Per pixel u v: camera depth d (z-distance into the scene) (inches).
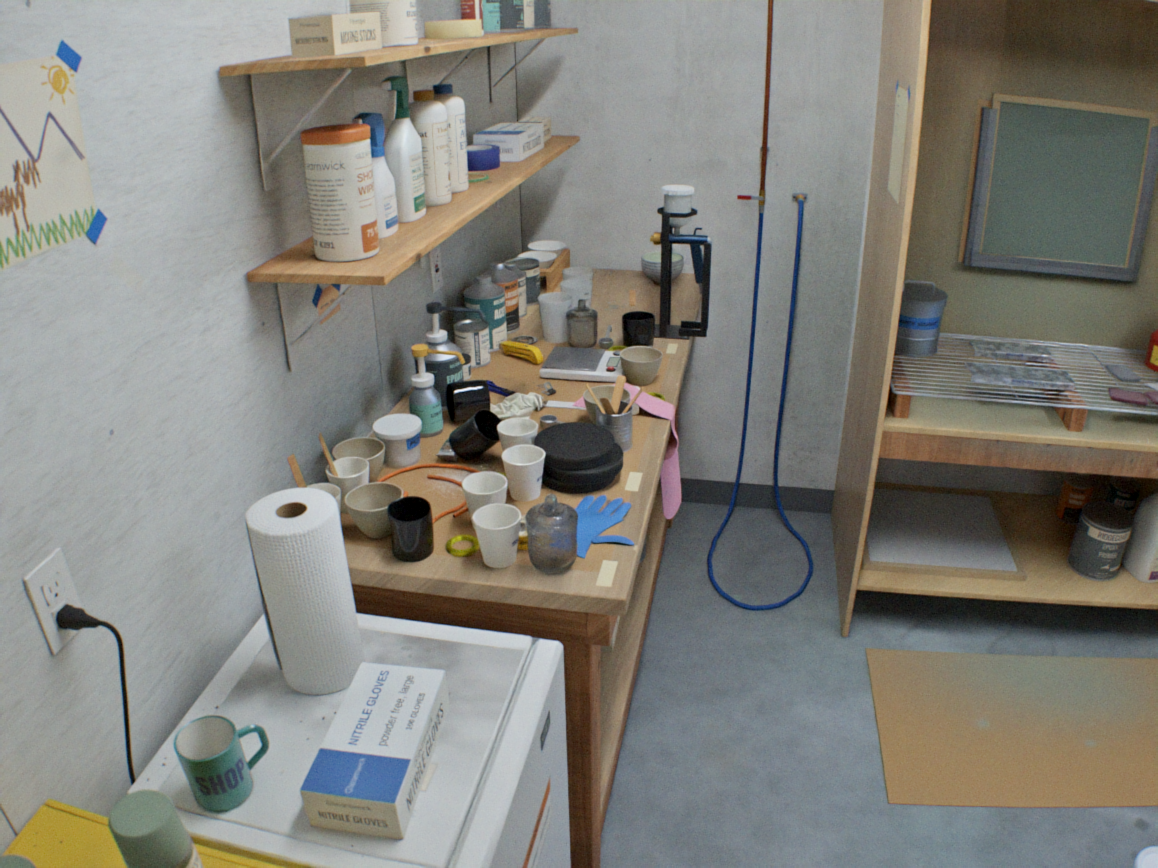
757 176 108.33
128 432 43.43
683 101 105.91
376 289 73.32
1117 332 101.29
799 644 101.94
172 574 47.97
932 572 101.50
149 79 41.79
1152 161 90.31
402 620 55.07
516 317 94.43
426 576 55.44
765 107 103.00
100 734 41.75
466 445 67.15
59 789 38.44
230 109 49.51
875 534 108.47
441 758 44.71
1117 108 88.97
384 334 75.81
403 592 57.93
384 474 67.14
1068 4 86.11
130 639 44.29
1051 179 94.34
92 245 39.35
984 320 104.37
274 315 57.34
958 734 87.36
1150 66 86.82
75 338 38.87
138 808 27.89
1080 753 83.28
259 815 40.88
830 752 86.50
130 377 43.25
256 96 51.49
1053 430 88.22
